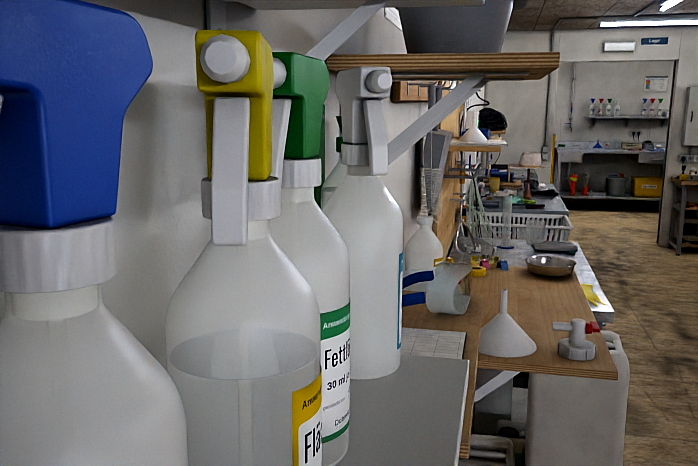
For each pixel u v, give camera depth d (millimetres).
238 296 295
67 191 189
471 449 2175
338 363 434
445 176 2487
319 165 427
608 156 10448
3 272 186
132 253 428
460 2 562
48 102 181
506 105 7746
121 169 411
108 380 194
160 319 468
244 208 275
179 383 304
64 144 187
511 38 7606
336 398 437
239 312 292
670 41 7283
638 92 10199
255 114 296
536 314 1706
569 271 2045
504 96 7733
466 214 3363
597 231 8575
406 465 452
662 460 3104
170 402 210
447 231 2858
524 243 3416
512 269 2164
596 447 1969
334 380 433
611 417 1943
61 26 183
